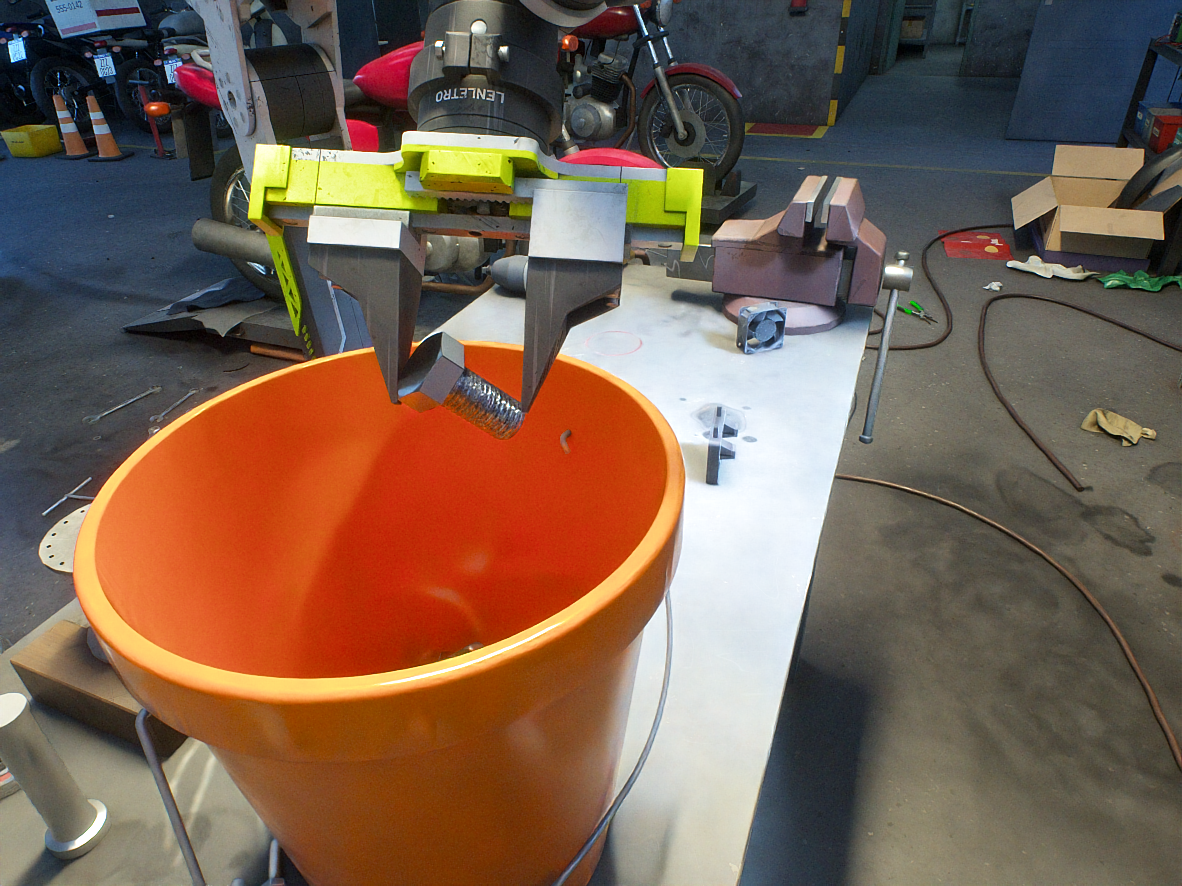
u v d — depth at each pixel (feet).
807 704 5.077
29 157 20.699
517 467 1.575
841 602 5.852
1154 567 6.070
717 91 12.851
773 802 4.505
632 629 0.964
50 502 7.261
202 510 1.306
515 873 1.192
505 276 4.003
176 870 1.546
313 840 1.072
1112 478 7.076
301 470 1.479
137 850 1.583
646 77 22.212
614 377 1.349
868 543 6.415
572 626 0.862
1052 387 8.529
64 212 15.909
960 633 5.555
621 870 1.519
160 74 22.406
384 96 7.745
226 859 1.562
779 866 4.191
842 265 3.513
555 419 1.479
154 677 0.829
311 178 1.046
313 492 1.510
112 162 19.853
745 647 1.992
